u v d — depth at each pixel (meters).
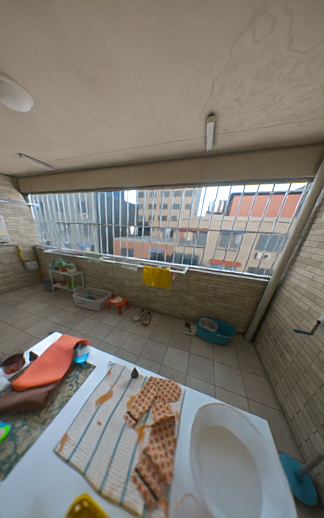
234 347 1.576
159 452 0.407
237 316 1.731
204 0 0.436
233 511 0.329
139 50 0.568
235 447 0.427
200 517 0.321
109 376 0.611
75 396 0.534
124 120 0.945
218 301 1.757
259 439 0.413
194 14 0.466
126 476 0.368
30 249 2.718
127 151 1.328
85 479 0.361
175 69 0.628
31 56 0.609
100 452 0.405
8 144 1.320
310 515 0.647
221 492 0.352
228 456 0.409
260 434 0.419
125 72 0.652
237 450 0.422
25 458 0.388
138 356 1.400
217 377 1.239
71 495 0.339
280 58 0.569
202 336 1.662
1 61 0.635
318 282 0.962
